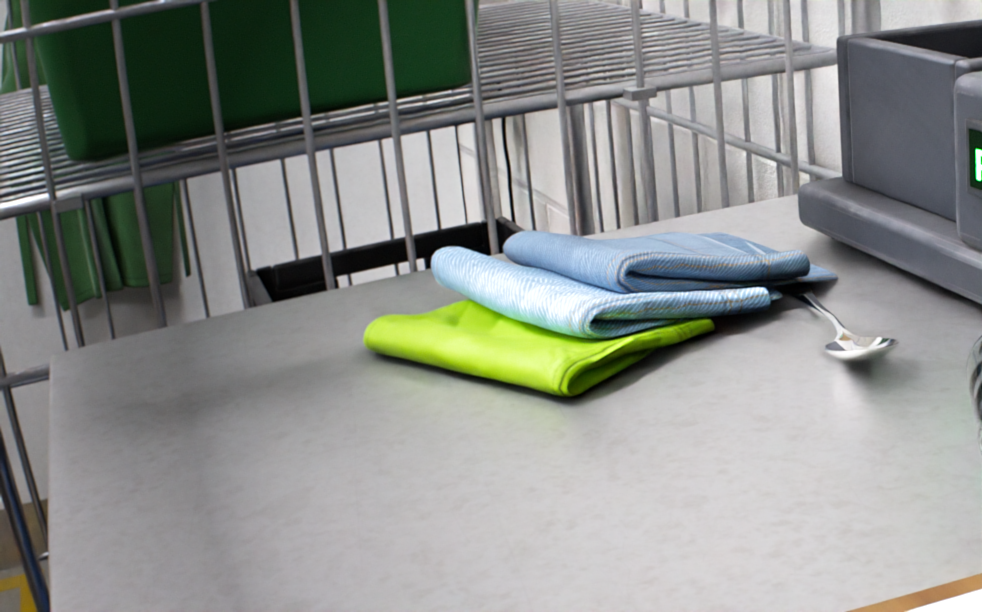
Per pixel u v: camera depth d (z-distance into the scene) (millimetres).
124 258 2125
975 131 600
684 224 801
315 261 1398
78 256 2101
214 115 817
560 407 555
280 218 2329
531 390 572
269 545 446
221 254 2286
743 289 639
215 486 490
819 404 549
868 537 446
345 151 2362
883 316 642
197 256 1467
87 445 527
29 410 2152
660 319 614
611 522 461
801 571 427
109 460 513
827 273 686
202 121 891
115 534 452
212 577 425
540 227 2129
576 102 964
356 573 429
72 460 513
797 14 1286
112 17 760
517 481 492
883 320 637
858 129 732
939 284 659
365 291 710
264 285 1373
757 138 1412
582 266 632
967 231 627
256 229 2310
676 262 626
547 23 1343
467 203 2508
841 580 421
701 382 575
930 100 668
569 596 415
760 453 508
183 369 610
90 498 480
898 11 1139
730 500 474
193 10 856
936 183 680
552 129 1981
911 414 537
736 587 419
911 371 578
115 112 851
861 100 723
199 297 2283
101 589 415
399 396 570
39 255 2098
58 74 820
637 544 446
